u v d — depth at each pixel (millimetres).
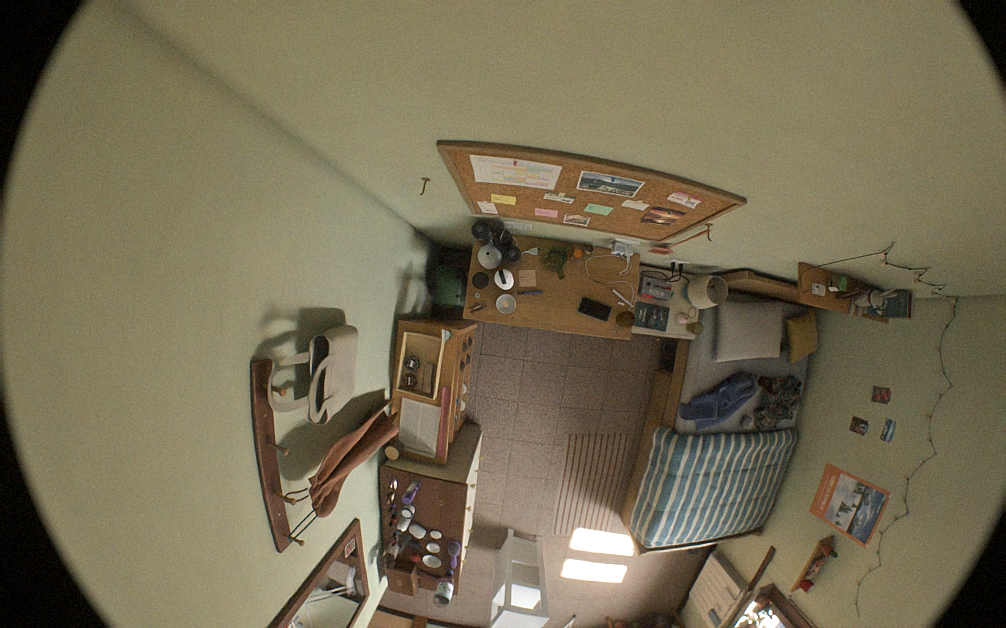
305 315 762
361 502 1125
